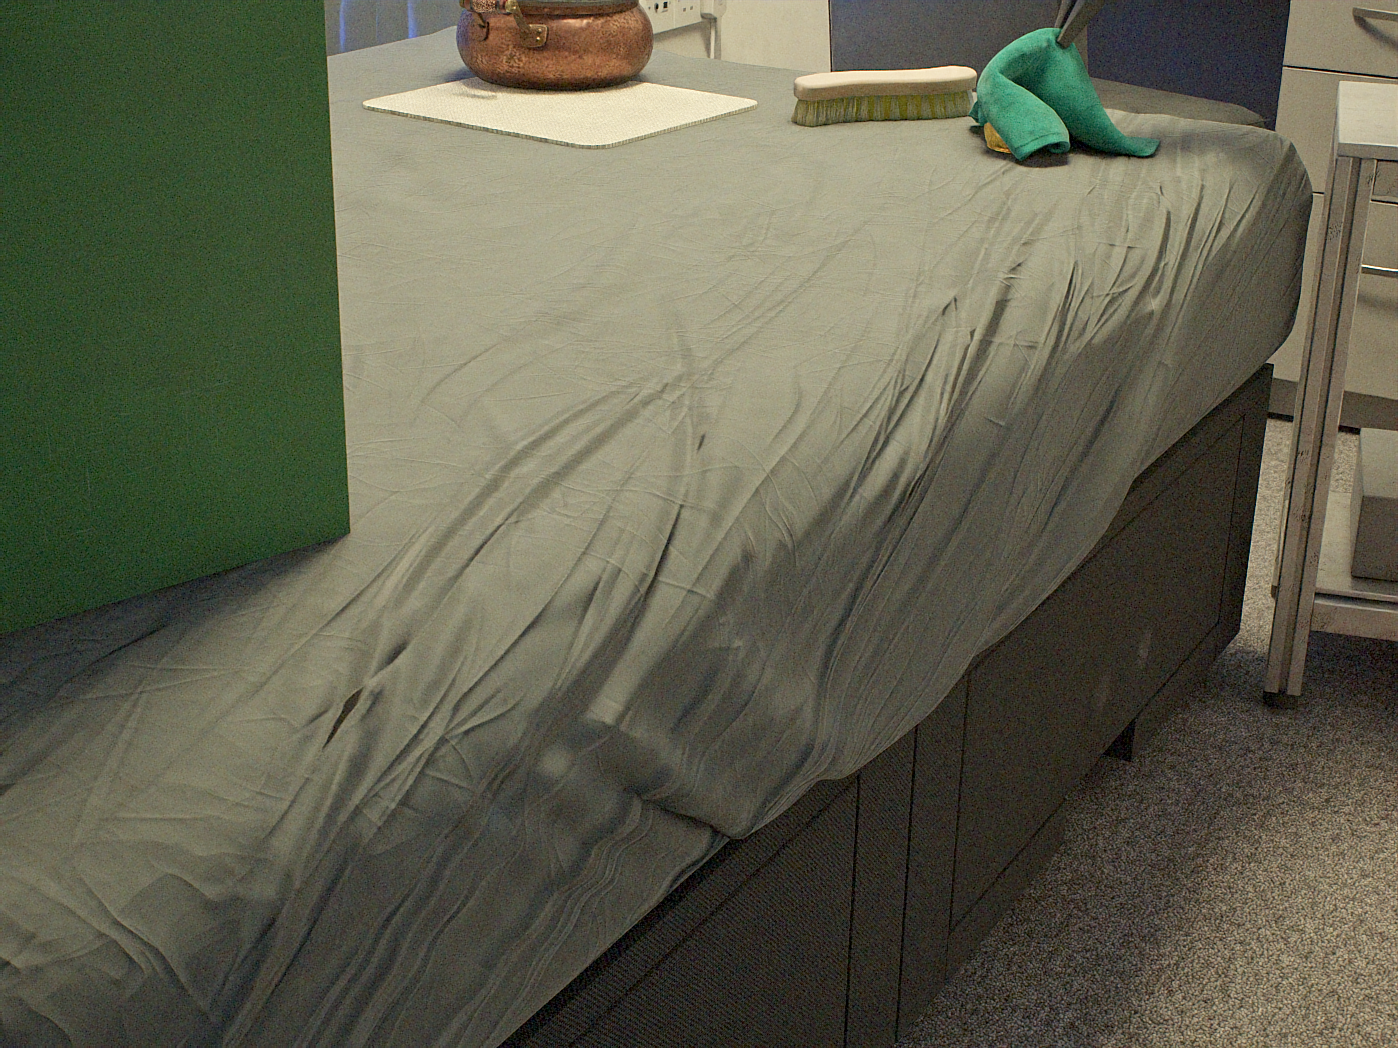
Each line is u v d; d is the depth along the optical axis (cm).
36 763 92.5
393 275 166.1
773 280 166.4
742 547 125.4
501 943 108.0
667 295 162.1
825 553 133.8
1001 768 182.0
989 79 207.2
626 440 132.1
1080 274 174.4
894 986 170.0
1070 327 168.3
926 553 147.4
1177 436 199.5
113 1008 84.1
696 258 172.0
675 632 118.4
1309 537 231.7
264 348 109.8
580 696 111.2
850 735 139.5
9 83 96.3
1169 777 225.4
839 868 154.2
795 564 130.5
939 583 150.6
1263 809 219.5
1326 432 226.9
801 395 141.0
